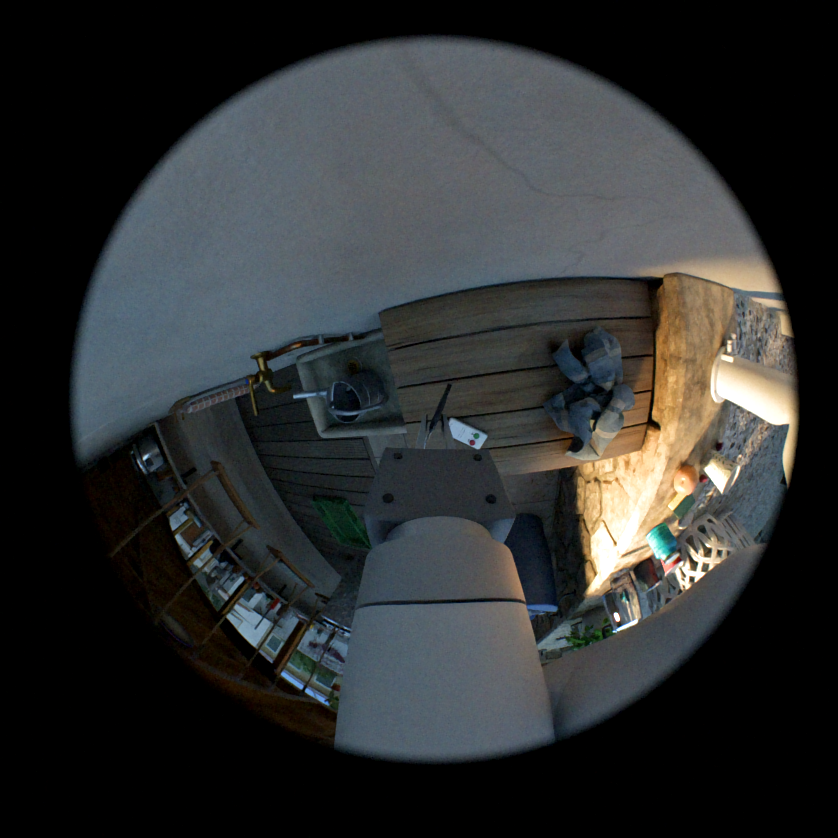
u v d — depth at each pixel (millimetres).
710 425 194
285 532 1770
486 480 119
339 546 1893
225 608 1164
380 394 772
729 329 120
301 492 1676
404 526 87
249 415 1525
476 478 121
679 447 234
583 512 727
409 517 92
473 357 377
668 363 252
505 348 359
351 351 803
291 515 1941
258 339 280
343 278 178
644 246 115
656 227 71
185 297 67
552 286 305
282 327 274
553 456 404
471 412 411
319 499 1570
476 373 385
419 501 102
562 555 897
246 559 1163
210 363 263
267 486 1737
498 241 155
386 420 862
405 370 412
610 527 481
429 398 420
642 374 304
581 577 585
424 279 250
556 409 335
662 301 223
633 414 333
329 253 120
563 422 321
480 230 131
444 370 396
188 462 929
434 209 96
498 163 55
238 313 146
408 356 401
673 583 239
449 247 160
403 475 122
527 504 1184
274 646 4945
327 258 127
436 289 317
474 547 66
